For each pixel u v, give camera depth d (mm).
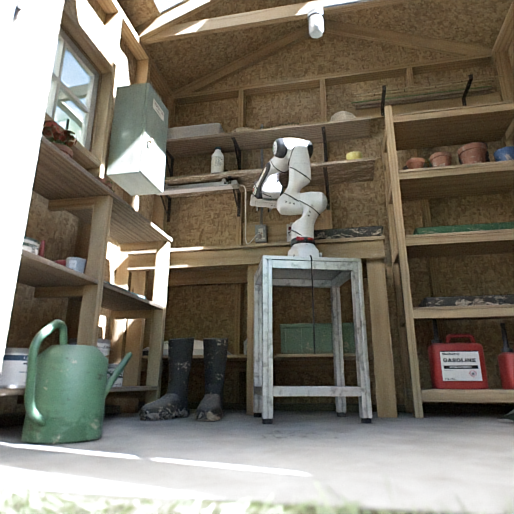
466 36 3030
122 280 2527
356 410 2488
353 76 3152
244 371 2644
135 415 2132
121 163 2353
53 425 1148
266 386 1739
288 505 592
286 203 2171
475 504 583
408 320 2178
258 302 2197
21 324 1802
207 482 707
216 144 3053
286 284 2235
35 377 1122
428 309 2174
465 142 2796
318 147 3124
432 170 2382
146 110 2426
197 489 661
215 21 2795
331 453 1001
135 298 1997
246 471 796
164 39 2868
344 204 2958
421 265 2736
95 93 2431
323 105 3114
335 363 2148
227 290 2951
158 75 3148
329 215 2864
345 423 1743
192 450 1040
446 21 2980
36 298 1897
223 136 2954
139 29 2859
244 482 708
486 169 2323
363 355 1825
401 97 2881
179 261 2465
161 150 2592
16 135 1001
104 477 742
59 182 1709
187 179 2857
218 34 3176
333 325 2206
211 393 2001
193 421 1813
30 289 1865
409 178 2396
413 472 791
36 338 1141
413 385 2087
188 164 3308
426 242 2276
